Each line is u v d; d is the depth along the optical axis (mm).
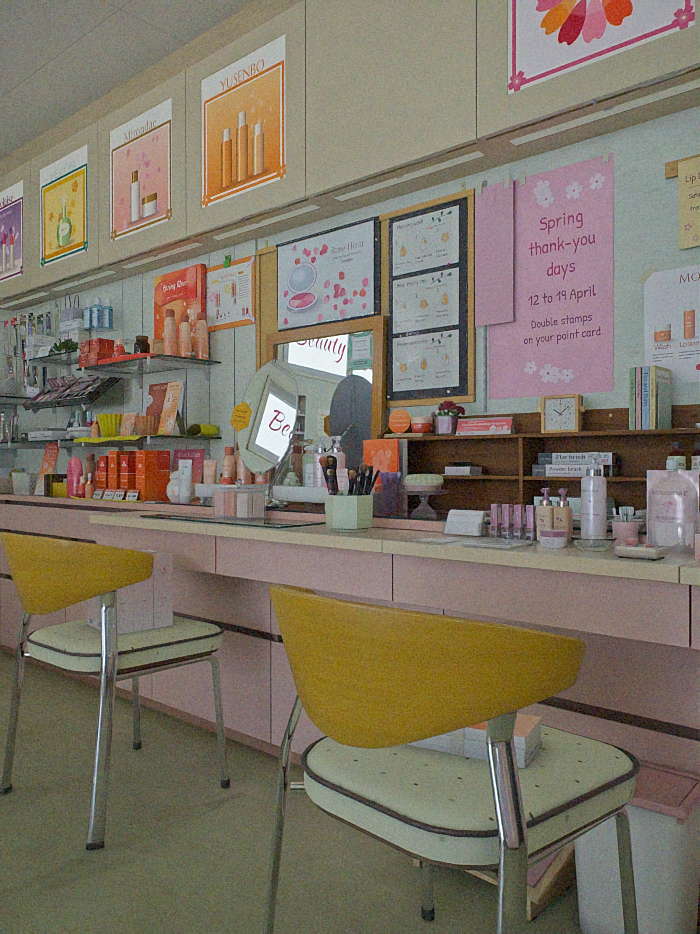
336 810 1058
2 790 1996
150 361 2759
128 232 3023
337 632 929
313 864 1648
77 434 3195
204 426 2869
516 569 1441
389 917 1457
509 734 924
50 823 1838
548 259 2009
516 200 2073
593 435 1780
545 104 1797
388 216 2356
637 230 1852
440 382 2221
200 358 2858
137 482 2777
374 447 2166
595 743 1187
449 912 1473
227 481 2443
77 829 1808
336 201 2391
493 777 911
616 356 1888
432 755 1131
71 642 1859
